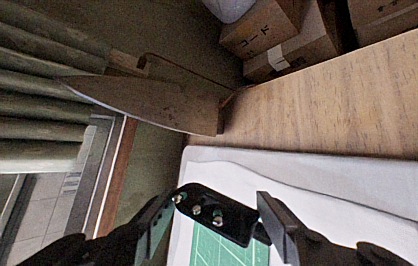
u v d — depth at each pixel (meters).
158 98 0.176
